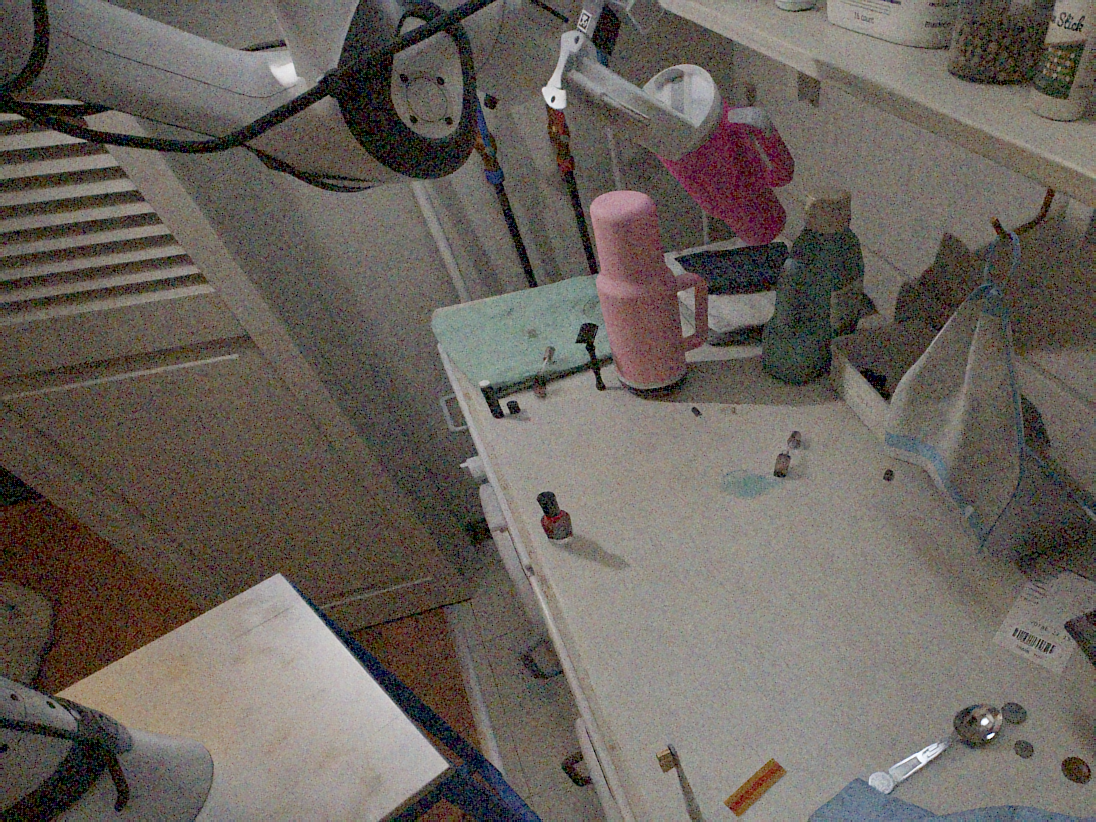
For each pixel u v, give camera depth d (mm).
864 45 583
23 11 325
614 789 641
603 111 504
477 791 706
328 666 716
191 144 382
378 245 1226
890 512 814
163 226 917
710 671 667
